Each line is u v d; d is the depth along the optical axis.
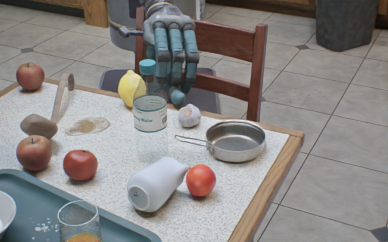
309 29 3.889
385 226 2.069
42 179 1.068
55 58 3.494
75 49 3.620
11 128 1.240
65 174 1.082
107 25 3.958
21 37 3.821
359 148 2.540
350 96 2.992
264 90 3.067
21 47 3.661
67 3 4.046
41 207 0.988
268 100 2.963
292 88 3.085
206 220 0.957
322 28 3.553
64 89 1.408
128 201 1.006
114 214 0.942
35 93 1.390
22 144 1.061
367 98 2.969
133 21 2.054
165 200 0.965
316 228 2.065
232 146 1.162
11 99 1.363
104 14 3.911
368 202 2.196
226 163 1.108
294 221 2.101
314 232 2.046
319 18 3.550
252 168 1.092
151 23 1.342
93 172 1.048
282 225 2.082
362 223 2.086
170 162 1.001
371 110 2.853
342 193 2.248
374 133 2.654
